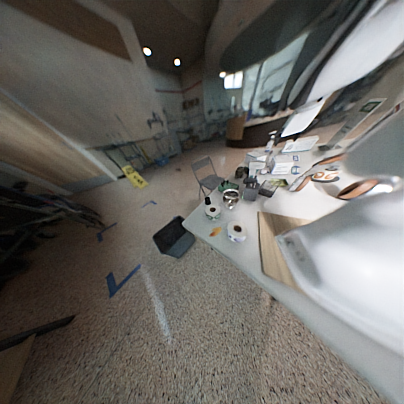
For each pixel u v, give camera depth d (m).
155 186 2.502
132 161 3.431
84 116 2.574
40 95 2.280
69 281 1.109
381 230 0.191
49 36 2.283
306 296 0.273
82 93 2.515
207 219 0.501
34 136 2.328
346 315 0.246
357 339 0.241
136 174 2.373
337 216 0.227
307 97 0.380
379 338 0.234
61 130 2.448
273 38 4.074
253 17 2.809
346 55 0.336
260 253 0.346
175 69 4.767
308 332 0.667
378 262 0.218
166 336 0.714
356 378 0.609
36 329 0.789
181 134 6.192
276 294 0.278
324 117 4.325
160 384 0.637
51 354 0.818
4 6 2.107
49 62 2.293
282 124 3.013
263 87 6.818
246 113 3.331
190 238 0.999
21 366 0.709
